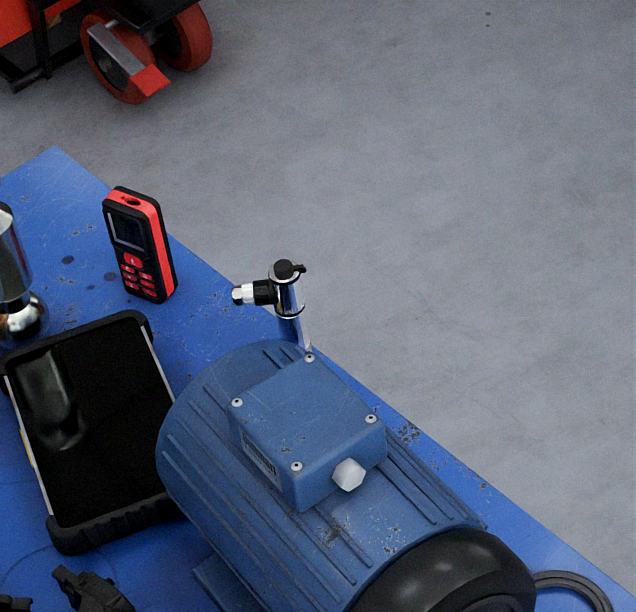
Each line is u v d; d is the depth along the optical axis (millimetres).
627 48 2909
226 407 1156
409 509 1125
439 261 2593
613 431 2327
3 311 1468
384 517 1119
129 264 1508
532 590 1144
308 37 3023
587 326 2468
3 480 1403
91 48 2909
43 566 1337
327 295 2566
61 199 1643
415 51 2963
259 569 1164
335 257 2622
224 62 2997
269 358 1237
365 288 2569
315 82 2931
